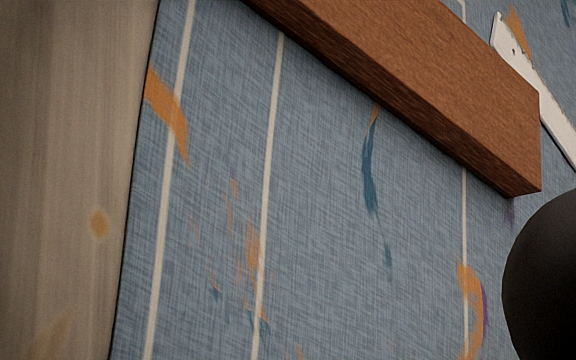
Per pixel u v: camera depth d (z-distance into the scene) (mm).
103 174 301
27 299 274
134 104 315
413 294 415
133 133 313
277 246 354
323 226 376
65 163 291
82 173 295
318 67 391
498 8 519
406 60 408
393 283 405
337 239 381
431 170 442
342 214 387
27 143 282
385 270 402
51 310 279
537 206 516
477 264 459
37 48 290
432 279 428
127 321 296
